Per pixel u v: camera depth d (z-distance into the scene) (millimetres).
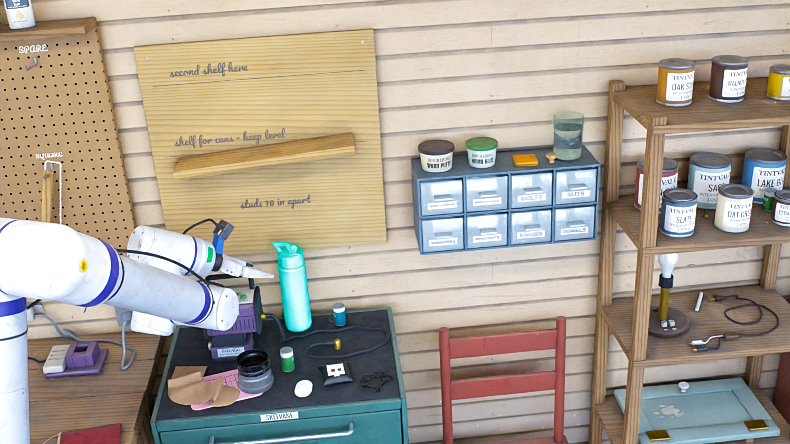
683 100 2089
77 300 1487
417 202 2216
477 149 2182
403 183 2339
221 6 2086
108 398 2145
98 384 2203
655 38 2235
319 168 2271
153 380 2258
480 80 2236
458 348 2429
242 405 2063
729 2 2205
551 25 2191
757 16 2232
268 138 2222
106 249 1526
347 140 2179
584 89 2269
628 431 2354
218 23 2106
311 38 2123
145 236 1975
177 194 2262
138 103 2173
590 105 2293
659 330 2341
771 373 2749
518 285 2511
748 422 2484
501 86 2246
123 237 2289
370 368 2180
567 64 2235
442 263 2449
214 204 2285
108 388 2185
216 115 2182
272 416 2043
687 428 2479
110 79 2140
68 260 1411
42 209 2181
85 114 2137
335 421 2069
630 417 2333
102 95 2121
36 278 1395
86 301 1507
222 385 2129
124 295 1603
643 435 2462
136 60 2102
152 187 2270
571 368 2653
